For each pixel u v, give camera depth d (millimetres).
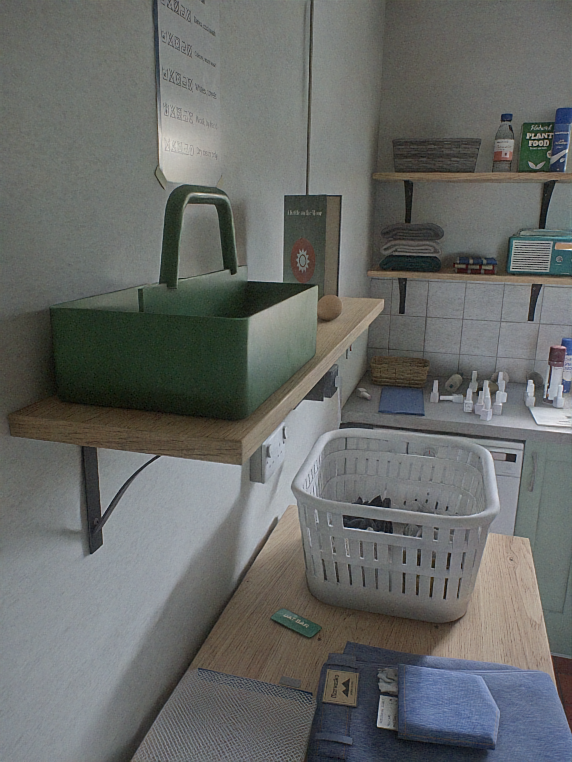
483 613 1121
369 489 1421
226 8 947
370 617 1105
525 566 1274
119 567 780
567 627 2243
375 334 2753
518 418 2170
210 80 911
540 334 2569
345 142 1907
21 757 621
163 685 943
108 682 778
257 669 975
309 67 1391
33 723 636
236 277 753
